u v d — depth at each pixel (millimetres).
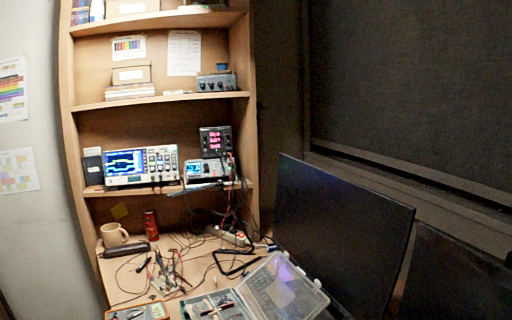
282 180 938
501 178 545
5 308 971
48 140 1016
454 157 687
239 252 1092
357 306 580
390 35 839
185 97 1001
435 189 809
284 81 1390
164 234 1259
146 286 872
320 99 1309
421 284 429
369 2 891
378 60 920
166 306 781
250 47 988
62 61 878
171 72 1155
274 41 1320
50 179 1053
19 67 879
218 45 1205
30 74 913
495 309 271
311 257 772
